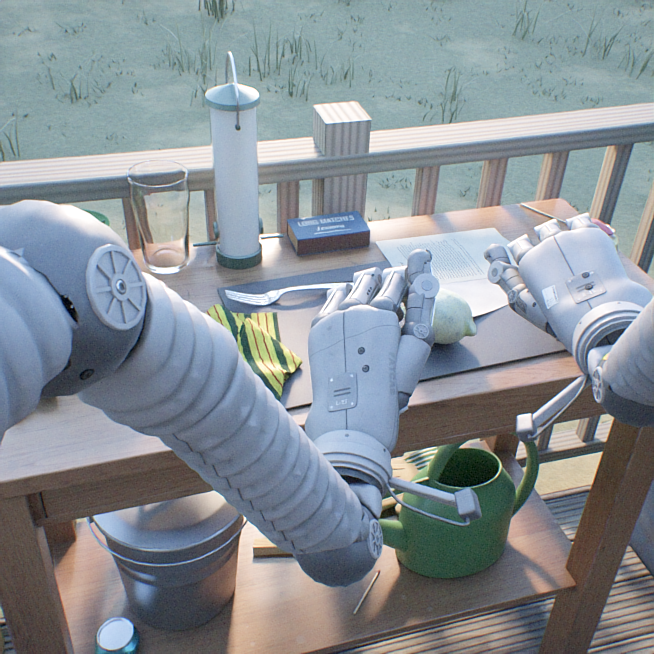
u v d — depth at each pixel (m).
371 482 0.784
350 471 0.778
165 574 1.238
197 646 1.335
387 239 1.320
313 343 0.874
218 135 1.114
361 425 0.812
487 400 1.035
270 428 0.593
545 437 1.930
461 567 1.437
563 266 0.915
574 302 0.879
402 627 1.375
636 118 1.454
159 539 1.185
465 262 1.258
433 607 1.407
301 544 0.682
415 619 1.387
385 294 0.874
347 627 1.370
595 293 0.872
